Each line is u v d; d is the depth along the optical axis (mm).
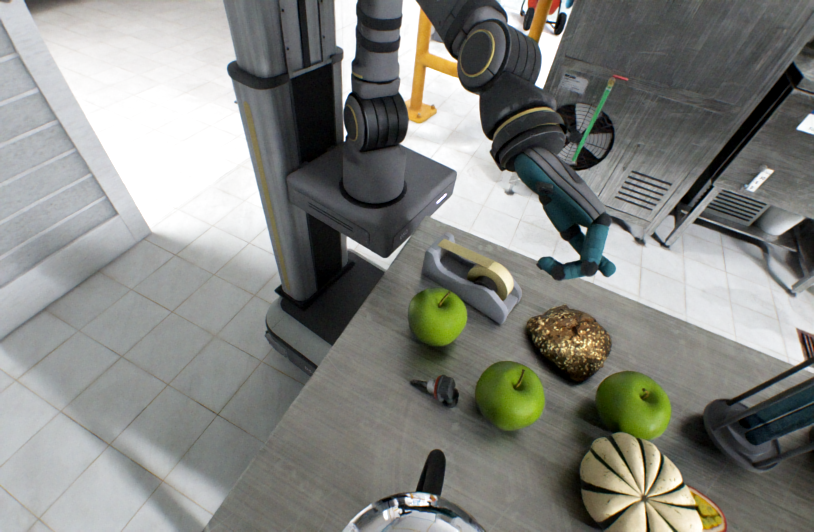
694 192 1999
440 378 454
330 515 382
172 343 1316
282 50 669
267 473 399
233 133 2187
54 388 1177
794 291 1806
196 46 2898
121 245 1512
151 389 1208
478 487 413
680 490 357
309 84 755
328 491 395
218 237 1657
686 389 520
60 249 1318
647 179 1716
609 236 1955
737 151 1531
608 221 309
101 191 1371
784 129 1400
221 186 1877
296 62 707
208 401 1203
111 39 2823
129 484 1037
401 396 470
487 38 329
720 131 1477
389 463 419
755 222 1983
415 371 494
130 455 1082
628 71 1479
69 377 1203
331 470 408
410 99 2636
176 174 1899
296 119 772
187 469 1076
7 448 1057
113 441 1101
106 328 1325
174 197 1790
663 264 1861
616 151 1699
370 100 656
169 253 1570
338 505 388
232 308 1434
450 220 1898
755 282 1851
